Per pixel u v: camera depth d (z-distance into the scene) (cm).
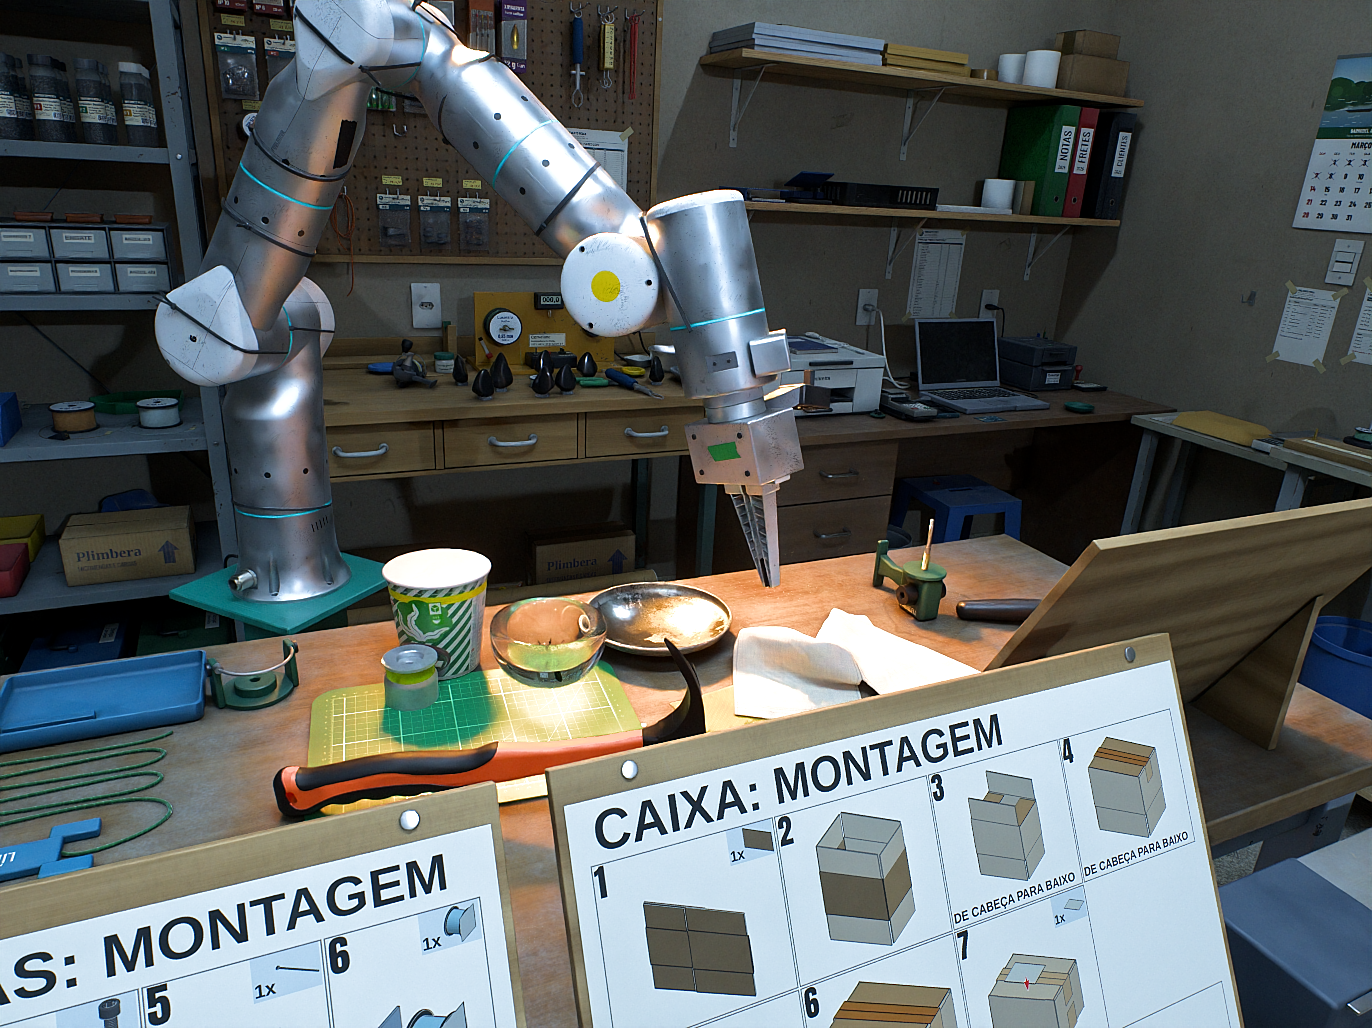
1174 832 58.9
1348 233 247.4
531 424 212.5
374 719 86.8
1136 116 293.8
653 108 249.9
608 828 44.2
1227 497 287.0
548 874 69.4
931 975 50.1
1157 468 309.0
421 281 241.8
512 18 221.9
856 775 50.1
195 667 93.3
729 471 93.1
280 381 117.8
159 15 167.8
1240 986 66.2
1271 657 89.6
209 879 37.3
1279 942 65.0
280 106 96.0
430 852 40.8
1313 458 201.0
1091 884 55.5
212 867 37.4
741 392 90.9
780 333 90.0
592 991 42.7
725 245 86.3
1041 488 346.2
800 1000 46.9
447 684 93.3
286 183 99.3
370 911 39.5
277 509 120.3
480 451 209.5
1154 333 304.9
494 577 279.6
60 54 195.0
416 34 96.8
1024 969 52.7
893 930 49.6
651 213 87.6
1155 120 296.7
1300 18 253.0
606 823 44.2
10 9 186.4
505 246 245.8
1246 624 84.2
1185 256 291.9
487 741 84.5
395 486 257.2
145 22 195.0
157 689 89.1
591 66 239.7
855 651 102.9
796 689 96.1
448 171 233.5
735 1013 45.4
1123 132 293.7
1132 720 58.8
